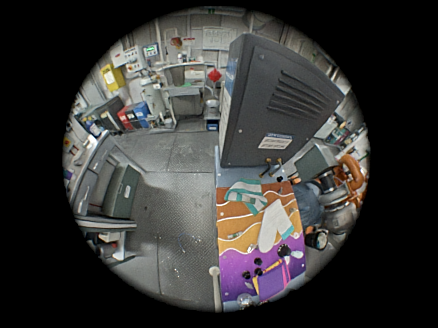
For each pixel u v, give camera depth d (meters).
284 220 0.280
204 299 0.365
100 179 0.656
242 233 0.257
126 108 1.417
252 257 0.213
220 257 0.216
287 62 0.084
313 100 0.130
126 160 1.325
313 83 0.099
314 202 0.510
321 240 0.506
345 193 0.272
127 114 1.400
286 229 0.258
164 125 1.747
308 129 0.208
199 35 0.772
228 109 0.191
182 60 0.983
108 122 1.324
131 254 0.557
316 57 0.680
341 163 0.385
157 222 0.882
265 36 0.702
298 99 0.138
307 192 0.592
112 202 0.641
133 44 0.577
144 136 1.691
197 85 1.141
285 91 0.127
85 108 1.059
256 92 0.141
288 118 0.185
